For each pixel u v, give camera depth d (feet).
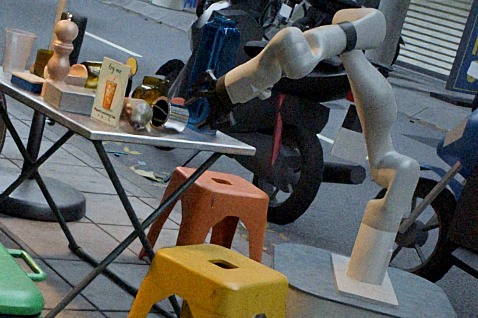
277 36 7.371
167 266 8.330
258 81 7.602
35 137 12.741
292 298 8.751
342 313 8.641
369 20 7.968
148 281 8.446
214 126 8.091
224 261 8.607
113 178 8.917
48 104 9.129
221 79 7.854
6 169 13.351
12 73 9.698
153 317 10.248
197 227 11.018
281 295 8.460
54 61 9.339
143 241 9.338
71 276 10.813
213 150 9.181
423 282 9.758
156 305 10.376
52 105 9.101
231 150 9.284
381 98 8.449
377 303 8.764
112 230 12.748
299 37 7.346
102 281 10.884
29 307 4.829
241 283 8.084
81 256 11.510
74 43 10.417
